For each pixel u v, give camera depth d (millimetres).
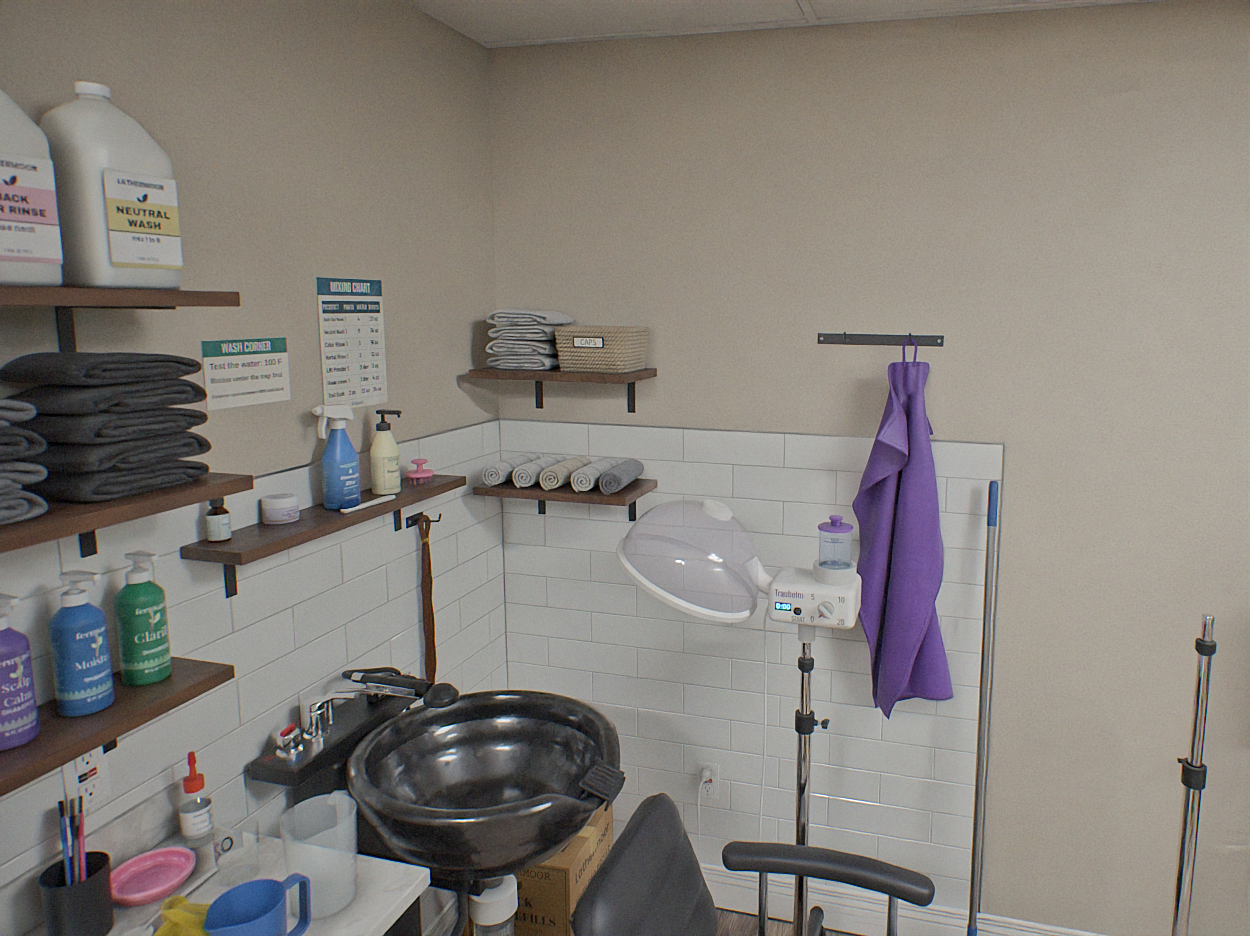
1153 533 2133
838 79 2174
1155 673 2176
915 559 2148
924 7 2017
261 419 1668
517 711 1980
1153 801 2221
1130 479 2129
